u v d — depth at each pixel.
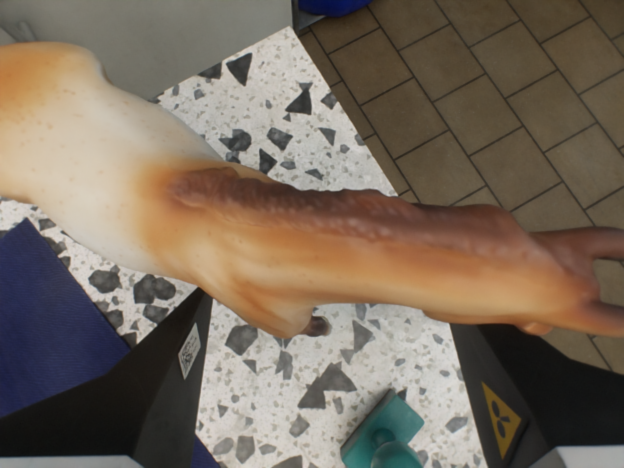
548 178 0.996
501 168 1.002
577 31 1.069
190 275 0.087
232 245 0.074
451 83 1.047
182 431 0.094
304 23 1.057
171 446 0.087
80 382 0.257
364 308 0.264
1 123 0.082
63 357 0.260
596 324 0.054
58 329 0.263
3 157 0.082
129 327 0.264
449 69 1.055
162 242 0.084
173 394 0.090
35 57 0.087
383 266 0.056
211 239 0.076
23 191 0.086
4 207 0.281
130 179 0.084
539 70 1.050
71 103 0.086
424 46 1.068
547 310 0.056
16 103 0.082
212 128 0.289
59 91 0.086
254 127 0.289
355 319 0.263
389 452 0.193
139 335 0.263
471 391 0.099
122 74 0.509
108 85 0.094
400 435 0.233
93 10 0.403
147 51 0.494
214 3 0.479
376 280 0.058
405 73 1.054
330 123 0.289
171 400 0.088
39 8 0.372
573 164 1.001
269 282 0.076
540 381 0.076
